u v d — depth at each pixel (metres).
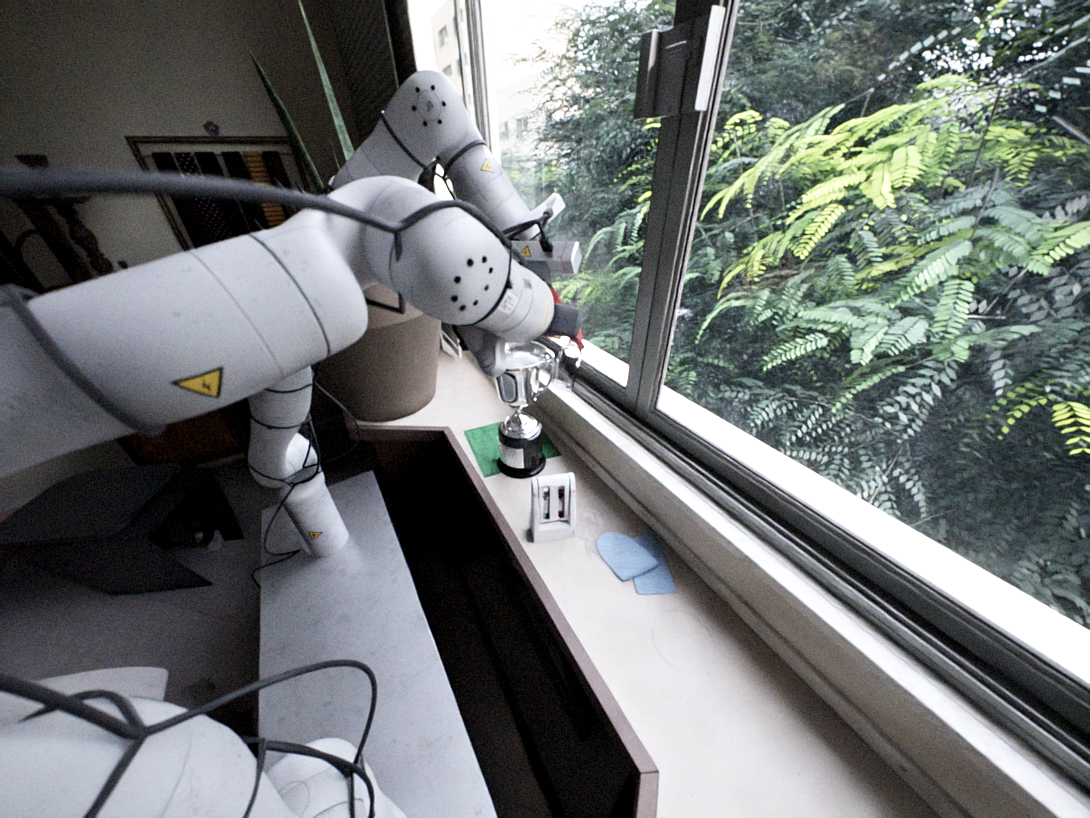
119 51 1.318
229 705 1.075
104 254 1.534
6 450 0.151
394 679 0.686
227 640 1.322
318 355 0.201
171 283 0.153
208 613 1.406
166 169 1.481
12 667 1.267
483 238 0.230
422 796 0.557
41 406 0.144
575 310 0.428
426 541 1.580
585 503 0.823
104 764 0.173
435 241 0.210
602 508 0.810
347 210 0.144
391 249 0.220
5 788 0.143
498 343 0.401
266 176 1.629
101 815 0.170
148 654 1.290
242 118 1.536
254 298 0.166
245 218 1.688
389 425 1.096
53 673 1.248
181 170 1.502
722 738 0.482
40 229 1.326
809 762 0.460
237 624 1.368
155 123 1.434
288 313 0.176
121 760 0.178
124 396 0.152
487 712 1.126
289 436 0.678
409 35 0.926
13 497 1.770
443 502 1.332
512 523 0.782
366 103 1.409
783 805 0.430
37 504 1.332
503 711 1.127
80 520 1.263
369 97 1.338
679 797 0.438
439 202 0.214
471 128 0.471
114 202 1.480
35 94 1.279
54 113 1.315
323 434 2.335
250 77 1.493
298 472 0.773
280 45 1.490
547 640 1.123
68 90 1.306
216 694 1.085
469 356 1.486
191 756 0.213
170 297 0.151
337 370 0.957
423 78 0.391
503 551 1.494
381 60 1.075
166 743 0.203
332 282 0.187
